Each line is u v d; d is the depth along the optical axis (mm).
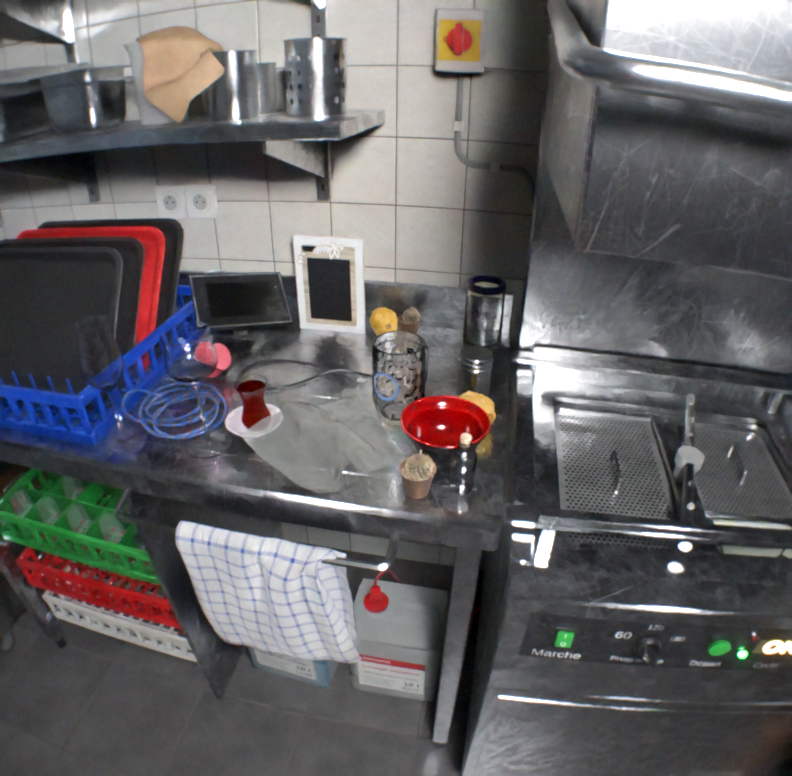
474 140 1058
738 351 1097
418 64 993
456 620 903
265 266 1296
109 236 1068
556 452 1000
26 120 933
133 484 828
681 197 396
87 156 1189
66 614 1318
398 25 956
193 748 1196
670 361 1143
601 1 343
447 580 1706
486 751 945
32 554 1236
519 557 723
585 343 1160
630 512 909
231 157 1160
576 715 816
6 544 1144
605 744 867
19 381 987
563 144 580
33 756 1104
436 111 1039
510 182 1092
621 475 993
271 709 1310
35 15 908
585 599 661
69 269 961
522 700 810
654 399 1160
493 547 753
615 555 785
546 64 915
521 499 821
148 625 1343
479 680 983
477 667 1130
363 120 893
